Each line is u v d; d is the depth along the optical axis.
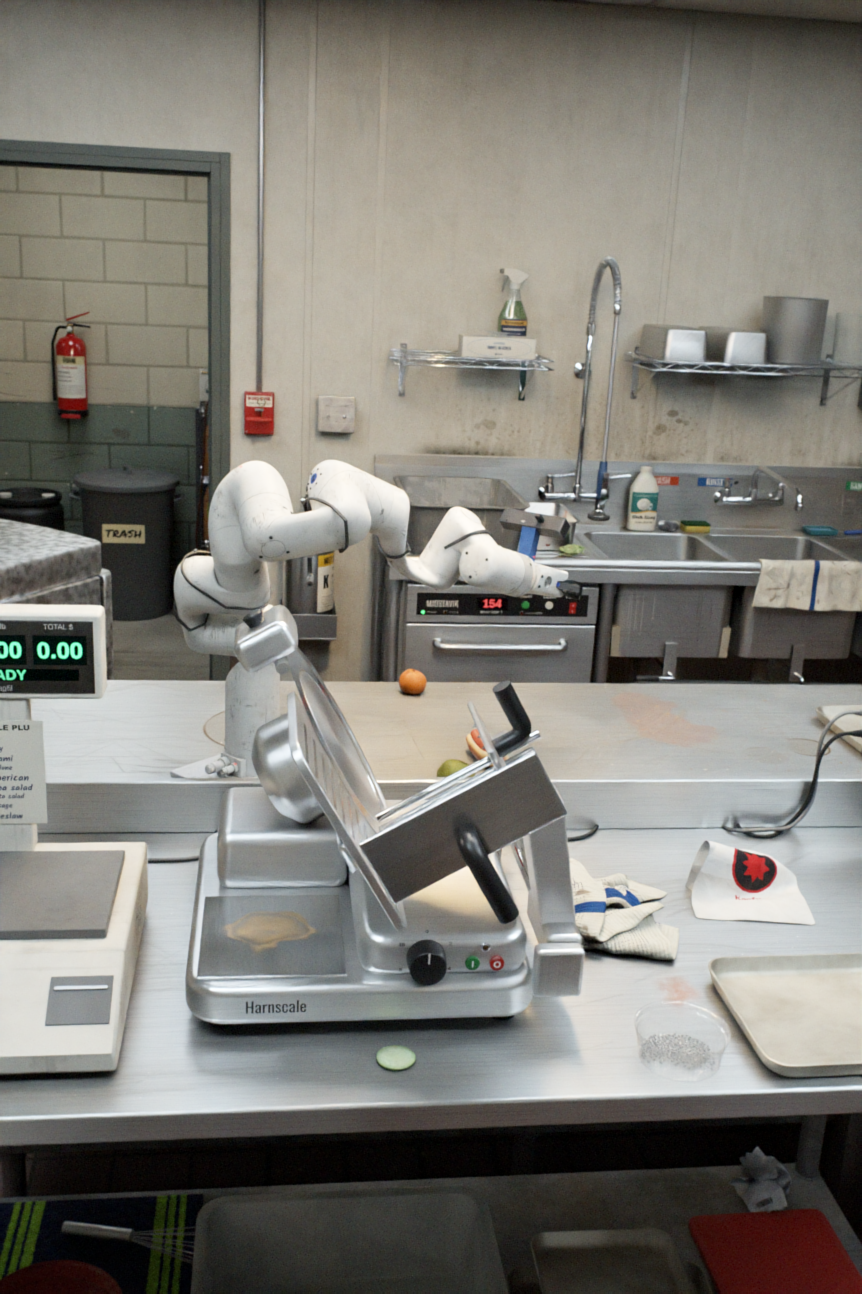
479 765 1.638
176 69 3.938
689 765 2.417
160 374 6.374
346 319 4.229
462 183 4.141
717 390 4.450
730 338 4.083
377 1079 1.457
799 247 4.334
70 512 6.530
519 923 1.565
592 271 4.276
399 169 4.105
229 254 4.111
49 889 1.603
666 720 2.649
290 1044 1.513
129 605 6.204
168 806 2.021
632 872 1.982
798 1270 2.088
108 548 6.107
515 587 2.129
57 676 1.647
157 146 3.999
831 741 2.109
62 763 2.283
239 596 2.048
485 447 4.416
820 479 4.554
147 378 6.374
